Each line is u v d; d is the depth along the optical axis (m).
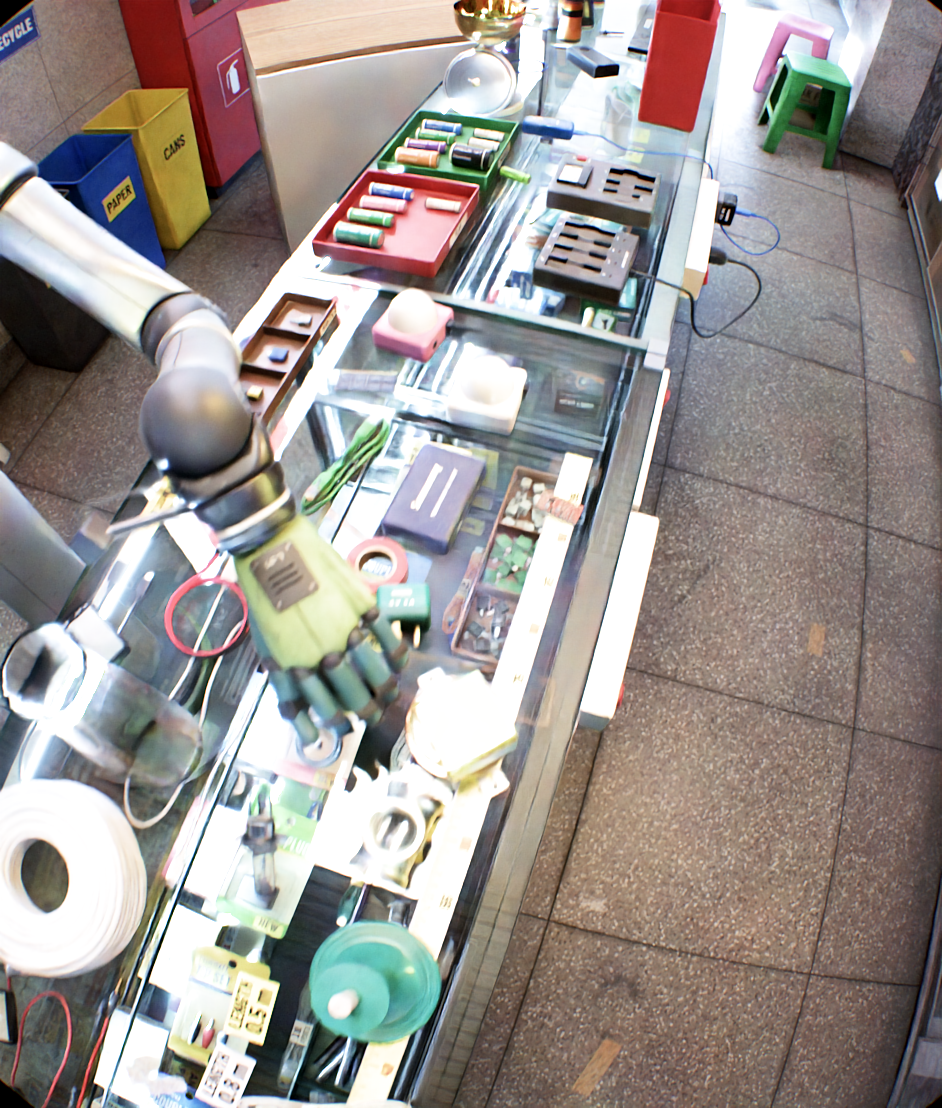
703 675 1.611
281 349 0.780
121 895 0.465
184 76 1.980
